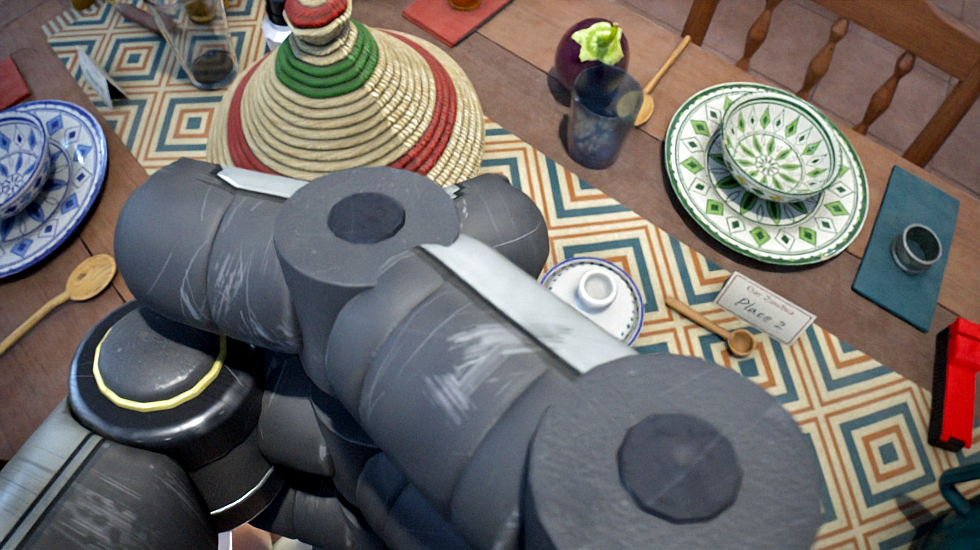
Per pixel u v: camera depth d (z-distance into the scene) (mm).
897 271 558
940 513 390
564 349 51
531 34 800
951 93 701
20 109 642
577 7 841
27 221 552
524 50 779
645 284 560
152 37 764
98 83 672
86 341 74
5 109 638
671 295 552
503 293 58
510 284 60
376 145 482
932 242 559
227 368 74
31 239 530
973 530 309
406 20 810
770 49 1847
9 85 682
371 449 70
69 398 67
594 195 631
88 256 543
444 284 58
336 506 87
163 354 71
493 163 655
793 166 638
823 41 1883
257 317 63
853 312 536
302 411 76
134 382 67
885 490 411
